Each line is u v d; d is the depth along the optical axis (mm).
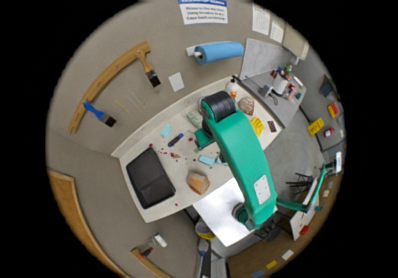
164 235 517
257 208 139
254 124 570
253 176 142
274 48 383
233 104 144
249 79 684
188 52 324
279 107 597
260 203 139
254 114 608
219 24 196
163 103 554
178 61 358
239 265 432
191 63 403
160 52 269
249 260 444
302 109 1336
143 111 506
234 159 142
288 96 574
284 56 517
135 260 129
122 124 467
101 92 233
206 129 224
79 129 229
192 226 1001
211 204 636
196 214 1212
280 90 566
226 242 491
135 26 87
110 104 317
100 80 181
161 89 458
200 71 482
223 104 141
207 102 142
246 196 151
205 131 230
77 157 229
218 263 671
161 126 675
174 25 163
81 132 251
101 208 245
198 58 342
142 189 540
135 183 537
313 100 788
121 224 294
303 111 1327
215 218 593
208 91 659
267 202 138
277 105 606
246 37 293
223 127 146
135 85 341
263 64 617
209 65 465
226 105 142
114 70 199
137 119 522
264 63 605
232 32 255
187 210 1248
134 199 535
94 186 286
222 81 629
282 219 852
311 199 123
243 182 142
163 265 210
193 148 594
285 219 773
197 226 942
